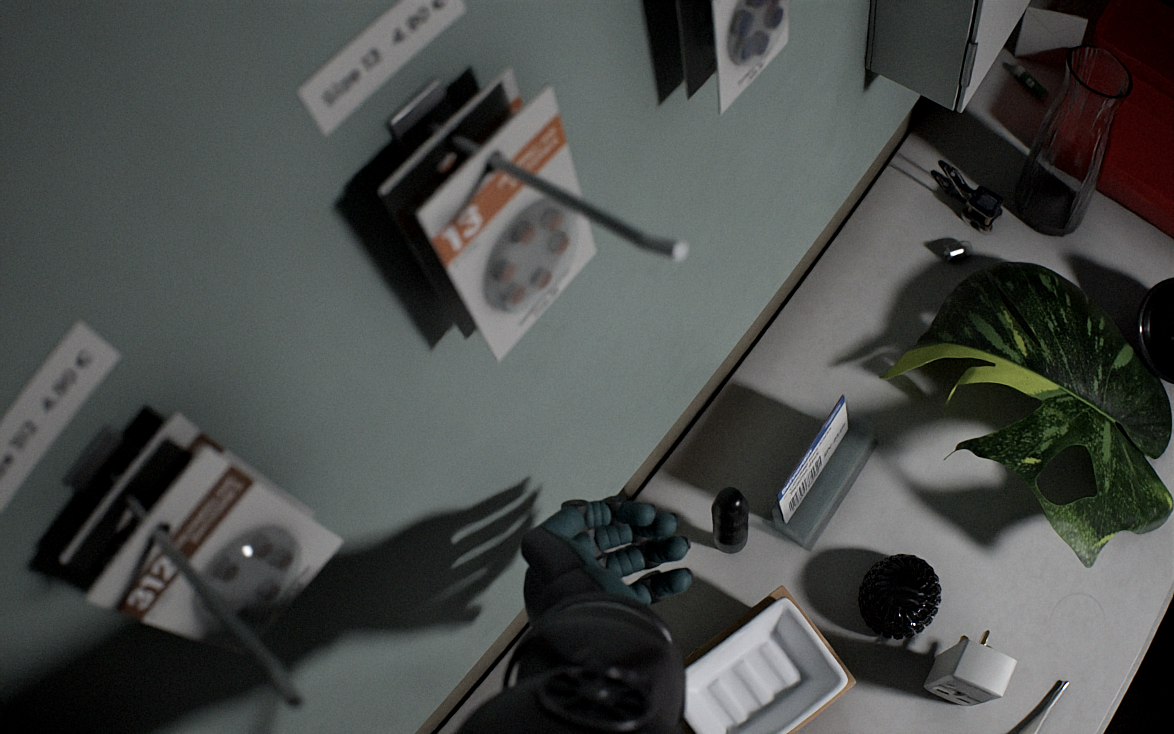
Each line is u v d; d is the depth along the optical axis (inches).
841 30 19.26
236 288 9.33
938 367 28.03
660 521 17.11
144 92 6.97
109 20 6.21
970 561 24.89
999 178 30.90
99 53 6.33
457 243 10.17
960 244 29.26
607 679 9.05
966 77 19.37
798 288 30.48
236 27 7.38
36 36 5.70
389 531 15.14
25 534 8.30
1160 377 25.17
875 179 32.47
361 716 18.64
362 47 8.81
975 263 29.48
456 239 10.11
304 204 9.49
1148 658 50.37
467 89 10.58
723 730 23.28
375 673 17.95
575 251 12.56
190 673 12.34
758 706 23.46
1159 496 23.12
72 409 8.13
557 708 8.10
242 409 10.46
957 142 32.03
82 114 6.53
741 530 23.66
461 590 19.17
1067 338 24.83
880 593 23.55
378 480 13.95
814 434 27.94
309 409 11.57
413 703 20.77
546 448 18.61
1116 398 24.47
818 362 29.05
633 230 8.85
